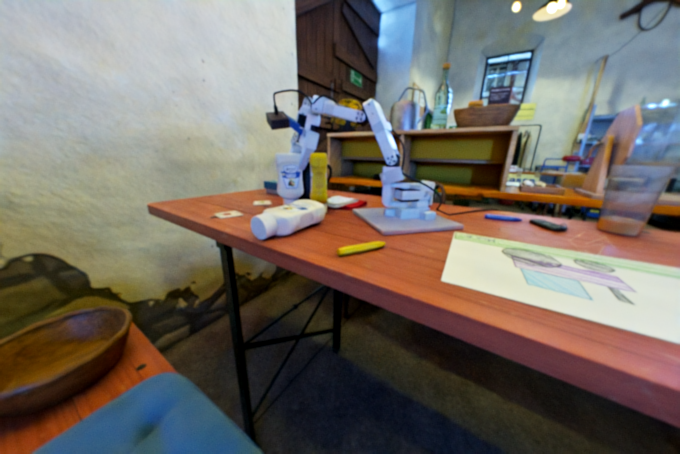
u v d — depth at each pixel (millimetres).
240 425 773
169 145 940
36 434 348
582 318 206
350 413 817
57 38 667
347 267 291
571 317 207
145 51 832
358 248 331
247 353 1053
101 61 746
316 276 305
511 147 952
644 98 3530
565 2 2822
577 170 4116
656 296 240
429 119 3935
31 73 639
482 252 344
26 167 659
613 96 3691
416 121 1189
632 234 436
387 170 478
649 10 3340
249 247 381
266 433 752
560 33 3865
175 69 916
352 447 721
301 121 524
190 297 1115
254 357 1033
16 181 649
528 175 2759
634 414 834
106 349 415
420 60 3372
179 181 994
